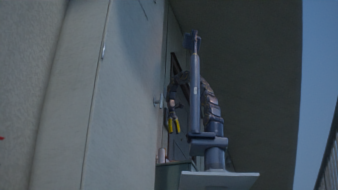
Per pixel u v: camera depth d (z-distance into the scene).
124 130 1.203
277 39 3.358
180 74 1.835
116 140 1.129
